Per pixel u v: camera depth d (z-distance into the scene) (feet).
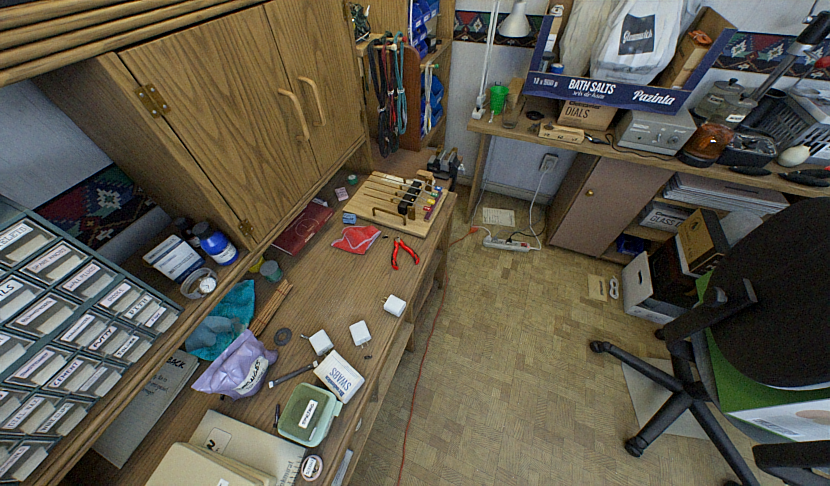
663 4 2.762
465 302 4.708
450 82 5.016
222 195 1.627
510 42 4.206
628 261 4.878
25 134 1.441
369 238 2.721
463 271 5.102
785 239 1.939
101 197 1.812
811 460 1.746
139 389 1.471
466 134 5.661
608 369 3.944
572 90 3.421
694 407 3.272
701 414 3.217
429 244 2.722
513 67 4.440
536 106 4.260
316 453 1.695
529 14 3.870
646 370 3.570
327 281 2.493
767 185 3.027
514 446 3.421
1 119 1.355
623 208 4.117
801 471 2.068
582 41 3.458
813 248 1.723
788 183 2.973
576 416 3.596
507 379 3.919
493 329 4.392
